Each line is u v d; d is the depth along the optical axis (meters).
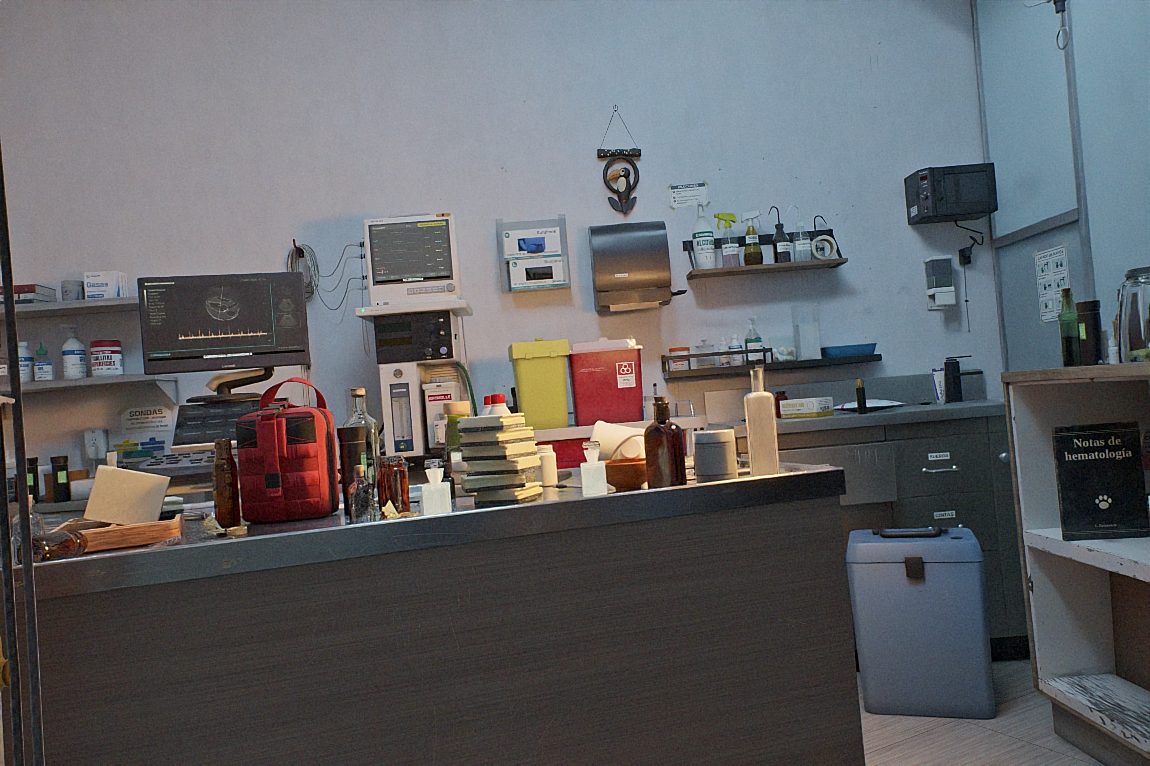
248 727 1.260
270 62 3.542
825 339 3.586
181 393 3.496
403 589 1.332
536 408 3.076
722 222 3.585
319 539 1.297
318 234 3.530
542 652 1.392
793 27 3.616
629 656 1.435
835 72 3.617
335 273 3.528
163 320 2.883
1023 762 2.306
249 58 3.539
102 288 3.373
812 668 1.533
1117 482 2.262
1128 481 2.258
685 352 3.460
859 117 3.615
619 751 1.422
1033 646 2.476
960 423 3.064
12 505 3.065
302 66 3.546
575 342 3.553
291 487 1.536
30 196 3.497
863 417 3.025
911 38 3.630
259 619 1.271
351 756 1.299
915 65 3.628
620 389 3.159
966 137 3.627
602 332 3.557
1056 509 2.472
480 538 1.368
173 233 3.511
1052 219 3.179
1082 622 2.466
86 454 3.437
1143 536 2.252
